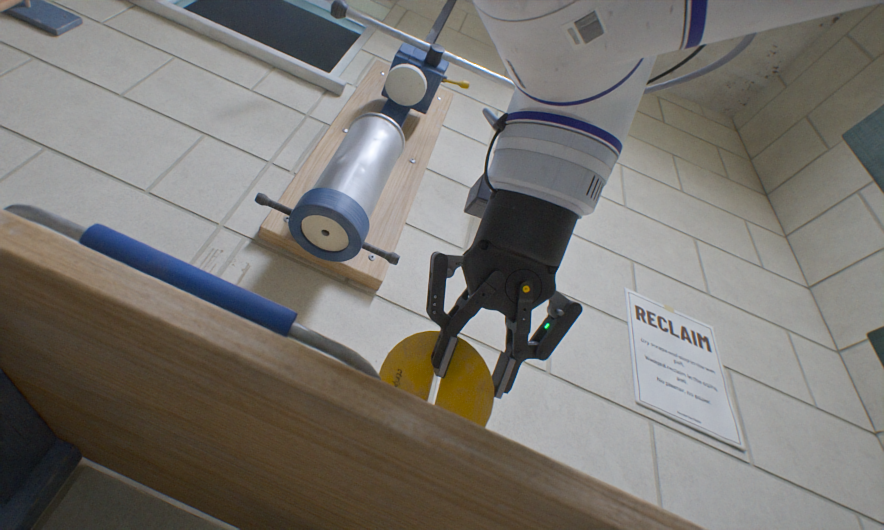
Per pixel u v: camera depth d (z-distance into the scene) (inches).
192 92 40.75
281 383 7.96
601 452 29.54
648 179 52.87
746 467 31.83
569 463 28.48
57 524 20.20
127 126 36.09
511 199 14.74
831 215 48.76
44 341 10.72
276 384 8.06
